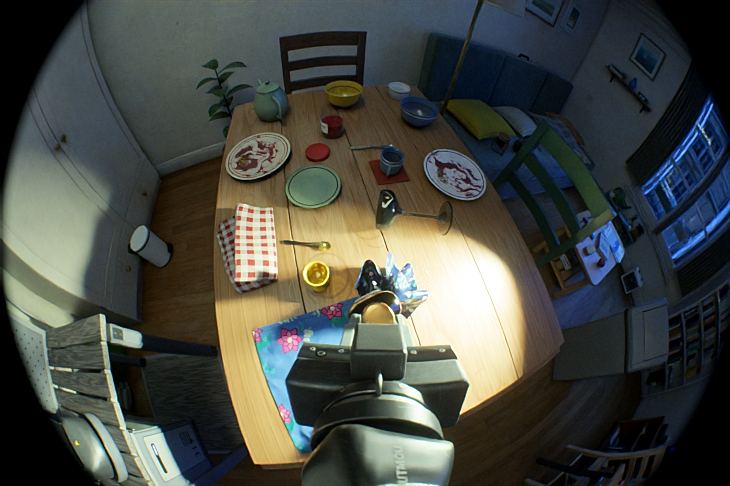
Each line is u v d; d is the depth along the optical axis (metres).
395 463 0.054
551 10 0.835
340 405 0.089
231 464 0.432
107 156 0.687
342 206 0.551
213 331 0.993
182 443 0.312
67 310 0.415
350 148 0.648
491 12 0.986
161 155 1.277
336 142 0.659
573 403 0.900
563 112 1.920
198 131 1.295
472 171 0.650
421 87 1.438
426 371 0.123
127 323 0.846
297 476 0.677
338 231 0.519
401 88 0.841
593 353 0.759
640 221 1.243
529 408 0.922
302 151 0.628
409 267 0.439
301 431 0.312
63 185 0.328
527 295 0.489
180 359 0.755
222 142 1.475
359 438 0.063
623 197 1.391
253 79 1.156
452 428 0.883
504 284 0.498
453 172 0.641
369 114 0.749
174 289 1.052
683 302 0.568
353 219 0.537
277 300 0.431
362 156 0.639
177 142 1.271
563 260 1.257
